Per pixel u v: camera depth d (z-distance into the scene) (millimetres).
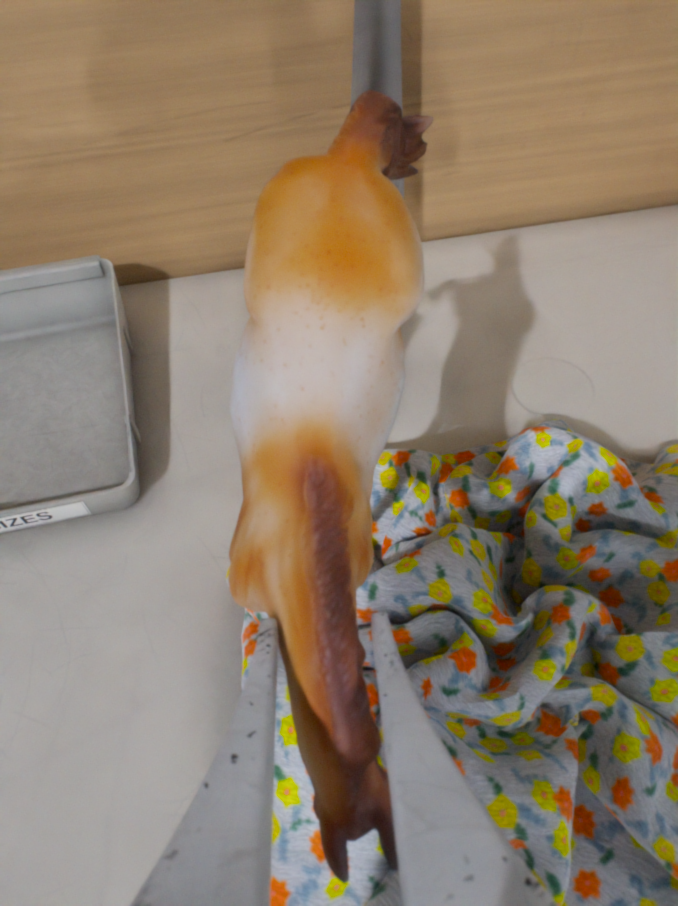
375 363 185
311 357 179
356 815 154
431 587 350
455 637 351
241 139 522
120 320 521
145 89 480
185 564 447
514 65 516
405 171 272
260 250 181
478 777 313
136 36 452
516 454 414
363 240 179
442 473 438
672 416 506
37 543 458
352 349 180
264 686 149
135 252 584
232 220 577
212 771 131
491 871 113
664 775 341
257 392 186
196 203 558
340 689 153
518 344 551
